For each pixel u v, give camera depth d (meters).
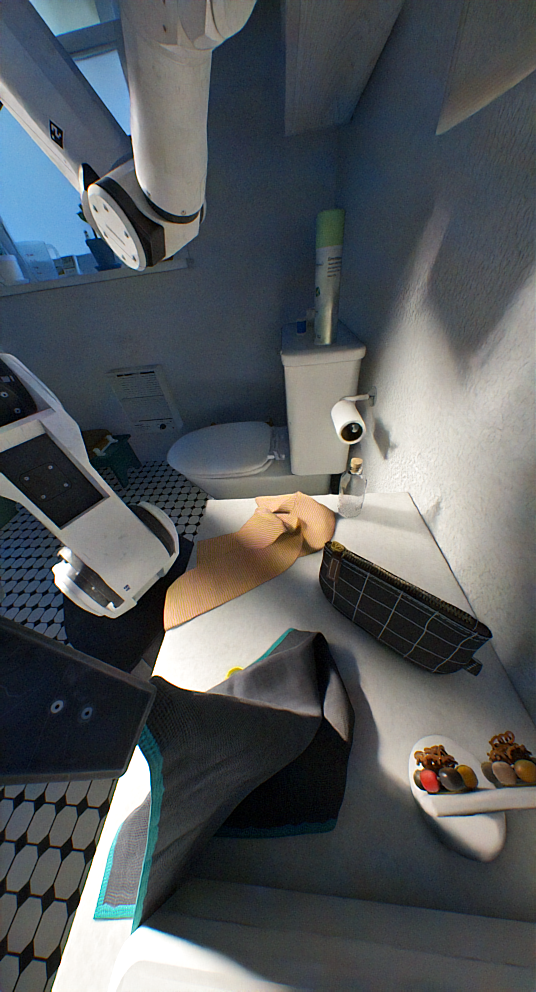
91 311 1.186
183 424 1.564
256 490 0.953
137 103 0.208
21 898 0.529
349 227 0.738
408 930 0.134
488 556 0.263
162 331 1.227
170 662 0.280
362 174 0.601
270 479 0.886
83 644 0.736
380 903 0.160
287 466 0.914
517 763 0.148
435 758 0.157
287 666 0.248
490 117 0.234
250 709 0.132
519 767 0.146
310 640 0.257
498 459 0.244
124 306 1.166
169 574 0.879
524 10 0.111
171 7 0.157
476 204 0.256
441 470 0.338
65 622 0.792
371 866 0.173
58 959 0.475
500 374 0.237
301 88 0.504
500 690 0.233
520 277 0.212
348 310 0.796
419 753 0.168
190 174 0.247
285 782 0.204
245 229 0.977
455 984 0.102
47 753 0.061
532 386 0.206
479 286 0.257
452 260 0.296
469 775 0.149
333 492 1.274
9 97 0.269
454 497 0.314
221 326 1.200
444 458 0.331
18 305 1.185
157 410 1.419
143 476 1.646
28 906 0.521
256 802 0.199
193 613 0.316
